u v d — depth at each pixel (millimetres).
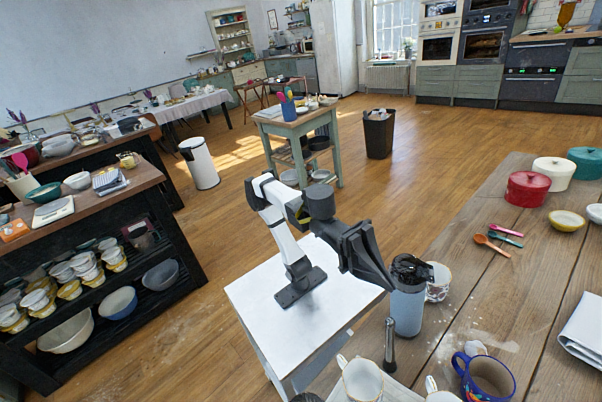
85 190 1609
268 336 832
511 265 853
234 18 6632
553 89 3293
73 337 1601
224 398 1407
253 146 4381
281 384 735
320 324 834
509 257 875
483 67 3700
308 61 5874
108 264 1671
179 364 1601
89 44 5063
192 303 1959
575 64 3067
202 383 1488
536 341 667
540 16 3484
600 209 942
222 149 4525
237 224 2670
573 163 1071
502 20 3336
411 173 2870
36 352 1732
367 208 2510
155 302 1912
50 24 4661
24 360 1452
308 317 861
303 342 797
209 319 1821
